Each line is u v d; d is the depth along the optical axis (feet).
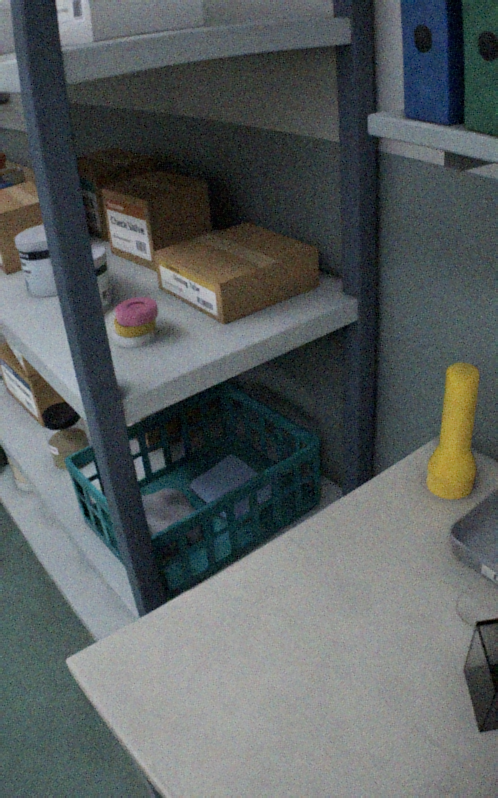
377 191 2.904
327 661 2.118
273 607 2.333
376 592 2.350
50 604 5.429
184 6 2.247
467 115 1.589
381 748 1.820
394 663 2.084
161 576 3.227
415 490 2.789
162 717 1.973
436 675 2.022
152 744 1.888
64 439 4.309
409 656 2.100
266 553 2.559
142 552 2.851
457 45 1.559
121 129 4.585
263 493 3.897
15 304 3.332
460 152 1.636
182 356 2.737
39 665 4.888
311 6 2.720
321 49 2.797
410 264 2.921
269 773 1.783
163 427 4.015
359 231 2.895
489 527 2.544
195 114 3.788
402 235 2.890
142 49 1.978
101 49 1.896
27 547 6.023
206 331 2.904
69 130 1.942
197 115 3.776
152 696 2.043
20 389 4.822
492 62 1.455
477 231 2.549
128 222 3.524
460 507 2.676
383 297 3.145
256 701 2.008
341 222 3.175
